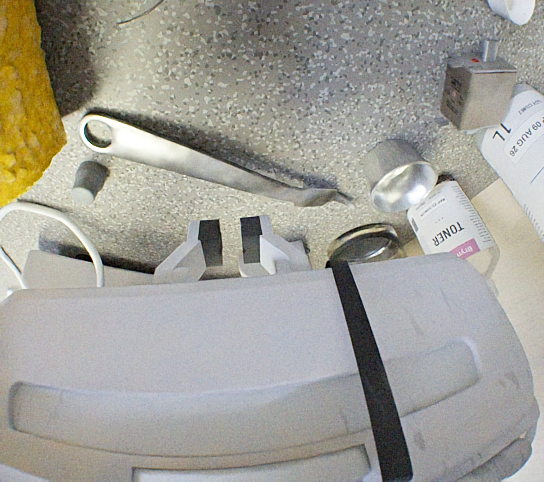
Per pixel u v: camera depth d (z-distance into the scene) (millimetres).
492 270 255
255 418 53
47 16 75
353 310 71
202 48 119
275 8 106
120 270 265
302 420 53
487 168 233
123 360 59
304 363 63
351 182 230
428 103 164
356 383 60
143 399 54
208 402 56
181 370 59
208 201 224
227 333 68
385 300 78
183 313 72
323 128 178
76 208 199
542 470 117
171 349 63
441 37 120
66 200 188
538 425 148
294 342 67
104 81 120
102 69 114
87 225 220
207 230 117
